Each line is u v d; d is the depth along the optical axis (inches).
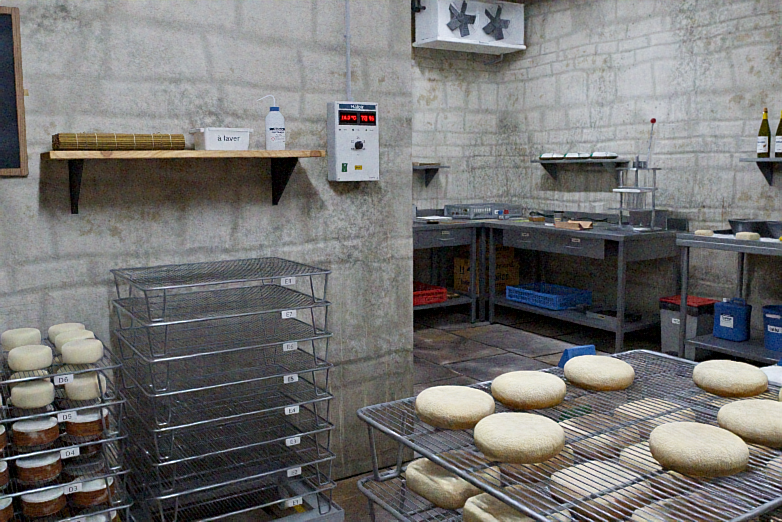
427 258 267.17
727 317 179.79
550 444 33.05
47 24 94.58
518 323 249.07
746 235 166.94
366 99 121.39
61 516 81.73
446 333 234.82
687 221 208.00
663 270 217.33
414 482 39.43
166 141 95.85
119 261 102.92
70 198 98.12
